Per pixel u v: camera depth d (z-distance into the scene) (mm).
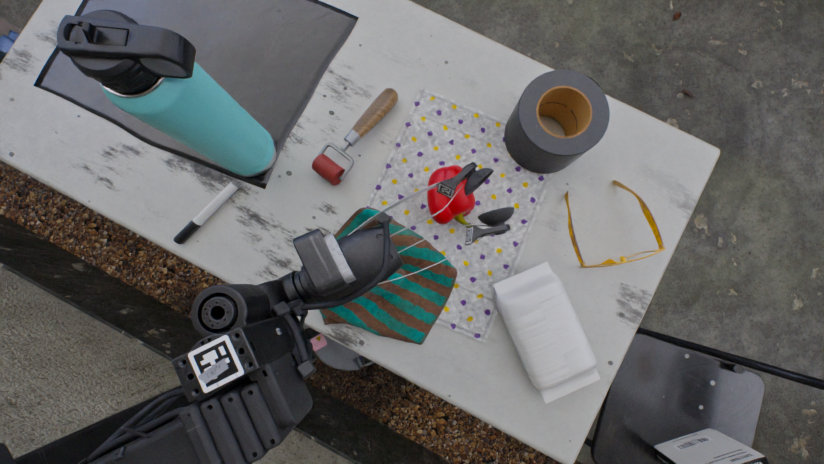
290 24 529
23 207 1265
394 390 1195
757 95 1283
